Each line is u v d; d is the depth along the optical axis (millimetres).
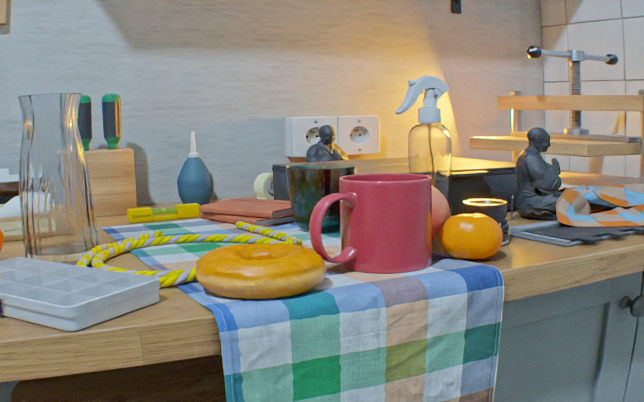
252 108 1170
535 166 858
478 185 923
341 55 1232
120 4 1034
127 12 1042
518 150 1080
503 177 942
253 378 497
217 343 488
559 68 1421
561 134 1116
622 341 805
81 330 443
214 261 523
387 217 588
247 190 1190
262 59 1164
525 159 868
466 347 590
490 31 1381
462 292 577
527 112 1459
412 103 784
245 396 496
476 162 1027
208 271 517
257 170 1193
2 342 415
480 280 588
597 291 762
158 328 466
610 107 1012
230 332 483
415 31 1296
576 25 1355
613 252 676
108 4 1025
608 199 926
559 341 756
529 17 1426
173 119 1110
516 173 896
